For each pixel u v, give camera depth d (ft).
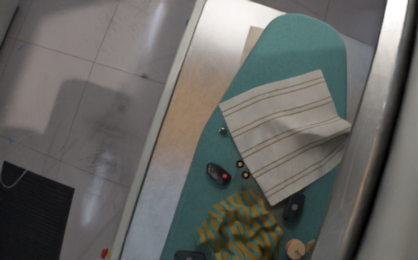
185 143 3.124
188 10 5.713
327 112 2.462
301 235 2.388
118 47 5.655
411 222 0.626
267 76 2.500
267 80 2.497
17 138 5.510
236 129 2.438
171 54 5.638
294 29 2.535
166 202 3.073
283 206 2.409
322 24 2.542
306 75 2.490
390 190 0.698
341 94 2.487
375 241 0.683
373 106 0.748
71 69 5.623
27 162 5.469
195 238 2.389
